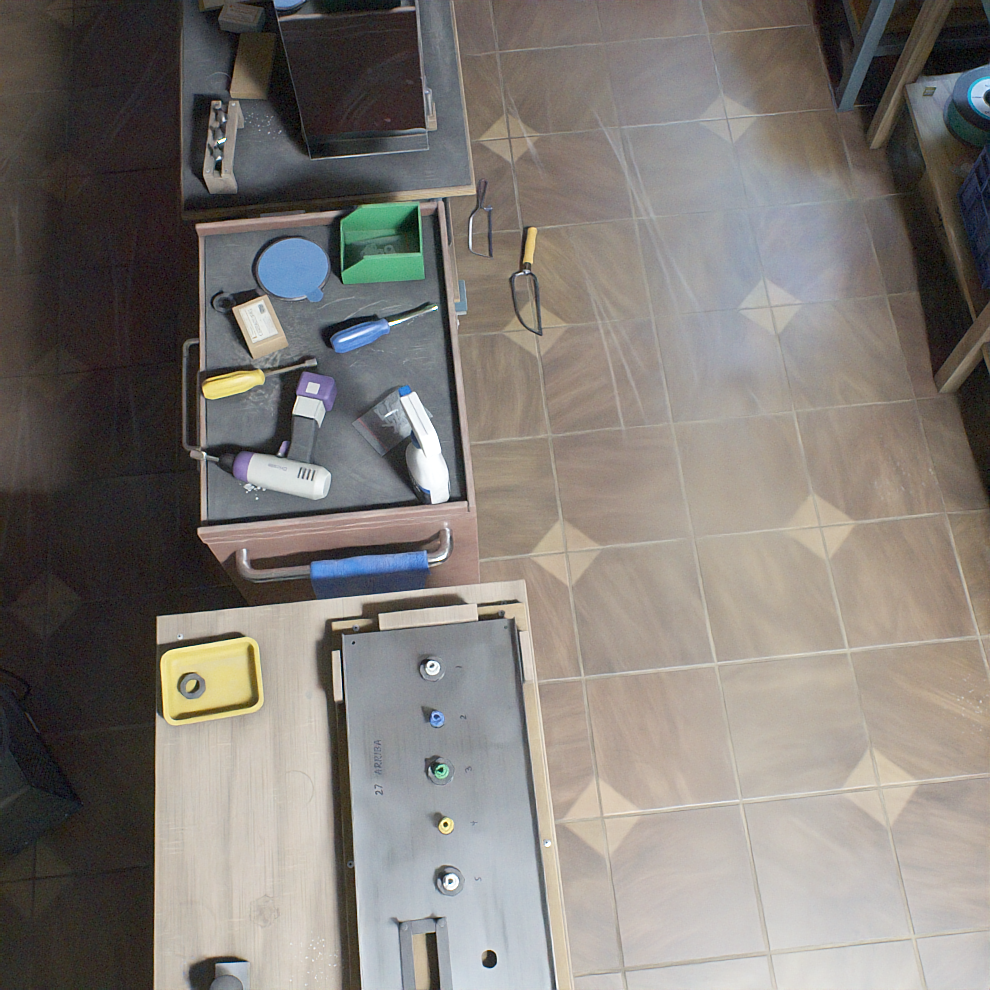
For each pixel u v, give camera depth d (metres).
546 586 2.536
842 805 2.352
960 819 2.340
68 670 2.473
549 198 2.931
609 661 2.471
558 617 2.509
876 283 2.827
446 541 1.790
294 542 1.785
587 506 2.608
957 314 2.792
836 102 3.026
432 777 1.533
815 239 2.877
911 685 2.446
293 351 1.853
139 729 2.424
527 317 2.798
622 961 2.245
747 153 2.979
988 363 2.475
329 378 1.780
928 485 2.621
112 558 2.570
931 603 2.514
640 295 2.819
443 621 1.618
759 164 2.966
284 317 1.877
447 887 1.476
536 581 2.541
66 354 2.769
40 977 2.241
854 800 2.356
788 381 2.726
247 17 2.260
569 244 2.877
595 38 3.131
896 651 2.475
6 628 2.510
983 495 2.611
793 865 2.309
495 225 2.900
